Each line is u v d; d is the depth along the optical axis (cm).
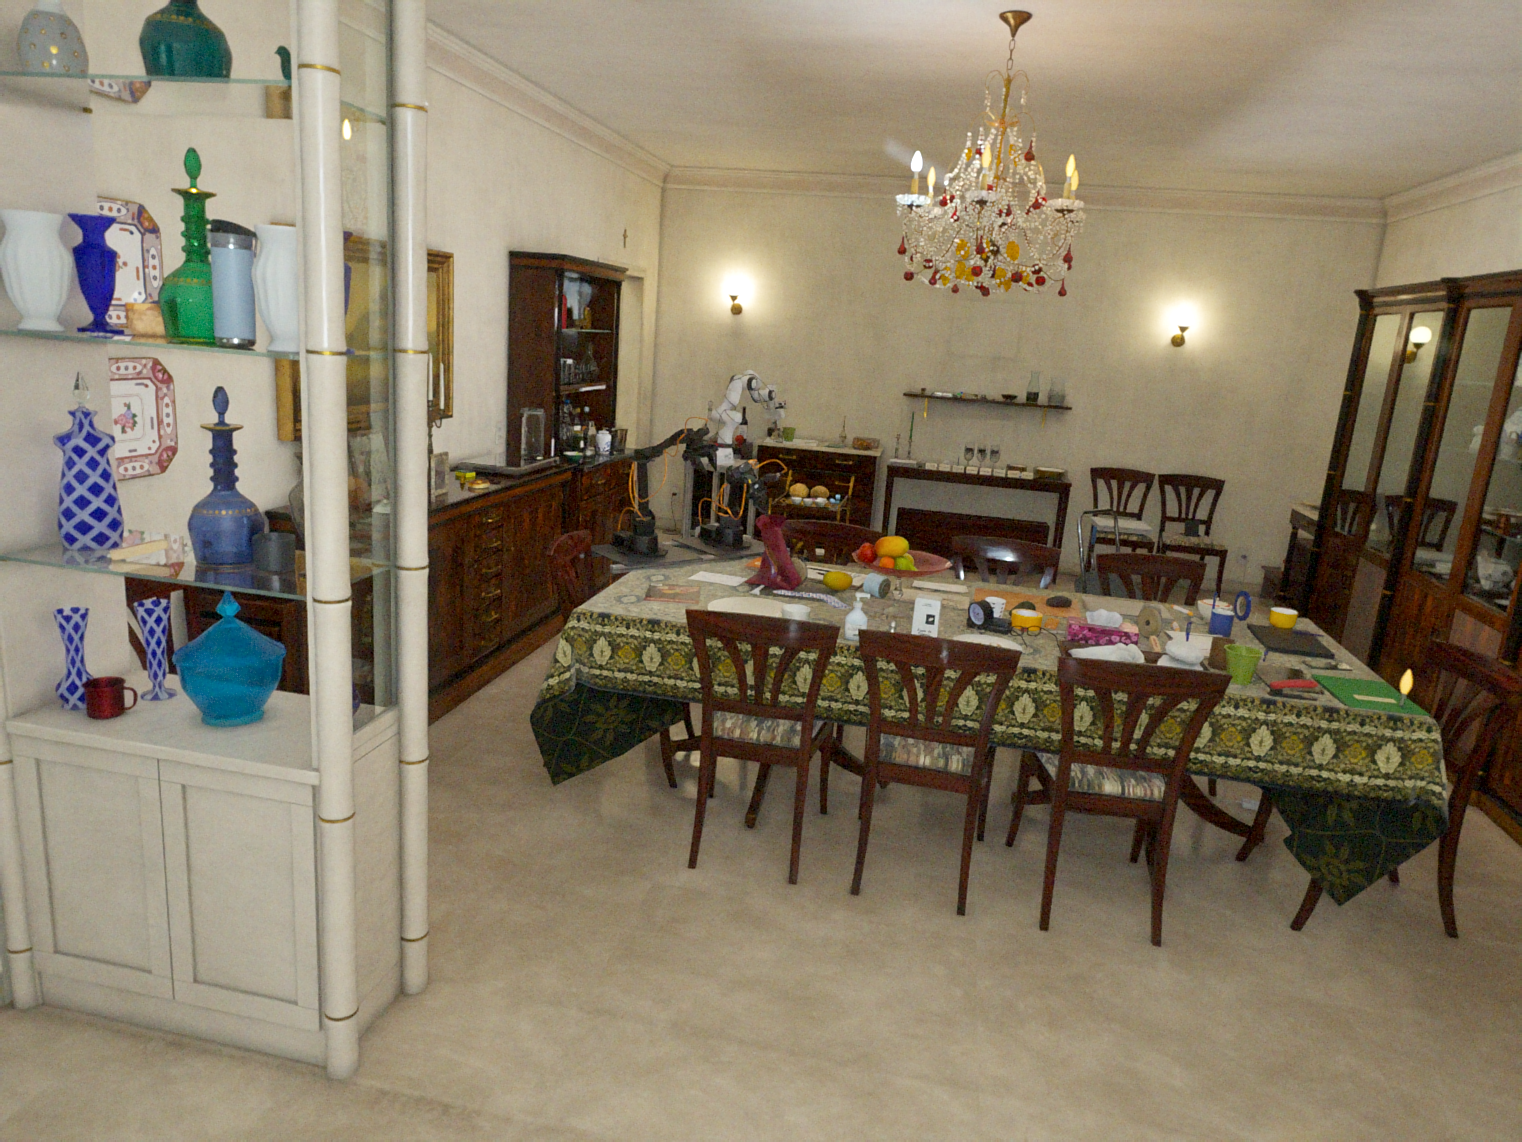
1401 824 316.1
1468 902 356.0
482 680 486.1
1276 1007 289.8
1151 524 810.6
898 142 650.6
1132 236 769.3
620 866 338.5
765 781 383.5
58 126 230.9
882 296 814.9
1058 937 316.3
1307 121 515.3
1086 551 825.1
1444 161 585.9
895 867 350.9
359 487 401.1
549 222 621.2
